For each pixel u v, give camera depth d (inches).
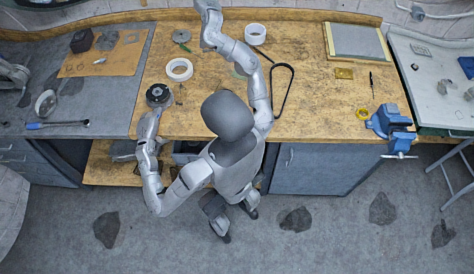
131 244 69.73
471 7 47.65
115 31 52.70
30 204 73.60
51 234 69.80
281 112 43.74
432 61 51.90
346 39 50.87
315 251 68.68
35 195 75.13
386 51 49.64
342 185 64.35
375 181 77.03
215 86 47.18
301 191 68.98
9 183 66.16
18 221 69.05
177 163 72.21
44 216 72.19
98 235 70.56
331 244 69.39
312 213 73.11
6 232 65.77
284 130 43.02
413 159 79.99
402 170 78.42
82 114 44.82
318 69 48.75
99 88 47.30
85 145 75.43
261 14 53.61
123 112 44.86
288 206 74.02
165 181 70.73
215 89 45.99
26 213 72.12
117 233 70.93
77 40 49.29
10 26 53.44
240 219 72.53
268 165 57.08
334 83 47.26
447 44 53.90
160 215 34.80
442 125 44.64
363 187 76.27
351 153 49.37
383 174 77.97
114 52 51.13
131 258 68.09
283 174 59.18
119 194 75.94
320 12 52.54
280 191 69.43
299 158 51.79
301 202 74.50
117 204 74.62
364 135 42.49
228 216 72.92
